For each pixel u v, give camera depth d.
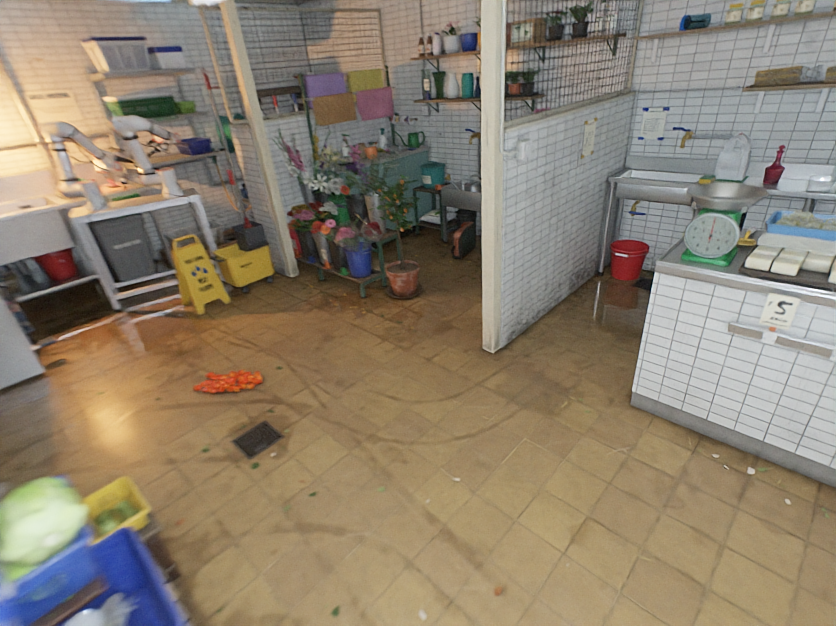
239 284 3.801
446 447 2.143
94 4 3.937
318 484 2.018
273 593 1.618
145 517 1.576
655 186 3.079
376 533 1.783
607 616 1.466
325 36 5.074
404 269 3.538
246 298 3.801
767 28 2.620
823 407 1.707
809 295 1.580
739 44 2.724
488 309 2.662
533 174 2.511
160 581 1.205
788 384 1.753
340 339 3.089
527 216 2.595
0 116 3.721
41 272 4.117
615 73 3.222
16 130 3.806
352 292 3.728
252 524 1.871
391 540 1.752
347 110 4.217
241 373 2.756
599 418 2.227
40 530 0.900
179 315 3.626
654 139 3.216
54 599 0.983
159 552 1.615
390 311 3.381
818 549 1.607
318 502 1.935
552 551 1.662
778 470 1.894
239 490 2.030
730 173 2.871
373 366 2.775
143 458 2.262
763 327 1.731
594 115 2.833
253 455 2.208
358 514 1.865
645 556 1.622
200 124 4.772
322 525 1.836
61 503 0.931
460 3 3.815
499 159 2.254
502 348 2.825
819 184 2.649
